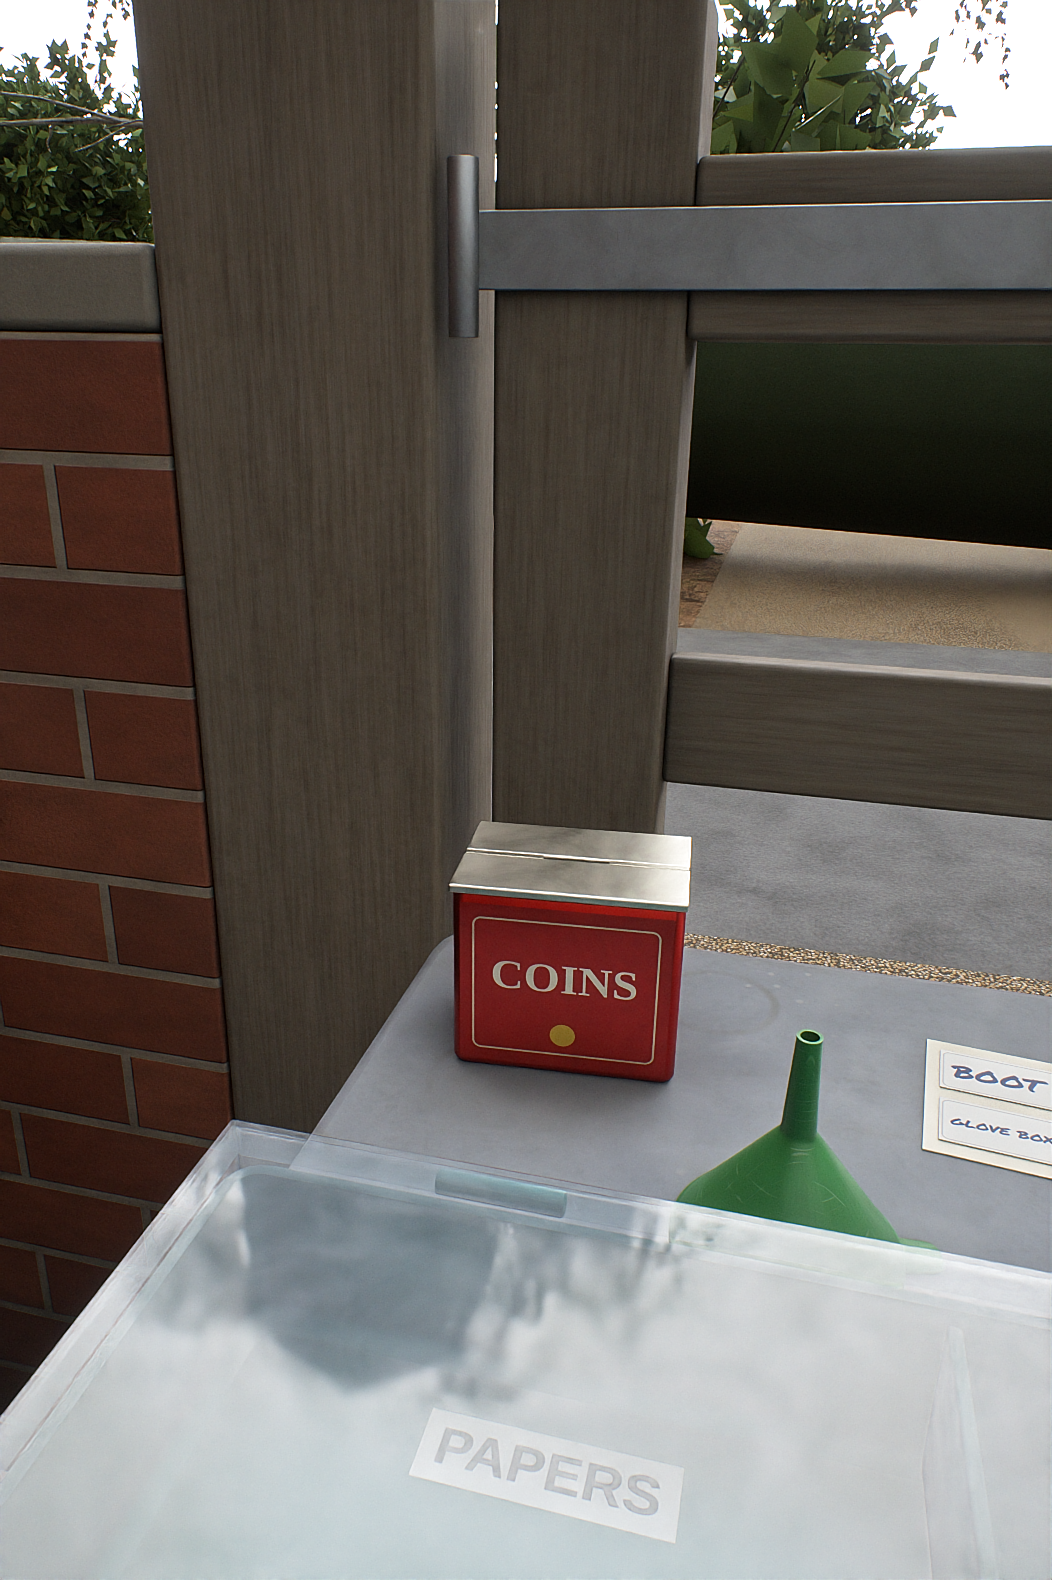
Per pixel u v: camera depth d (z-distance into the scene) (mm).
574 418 643
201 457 692
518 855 503
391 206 614
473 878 480
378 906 773
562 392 640
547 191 606
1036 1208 425
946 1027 539
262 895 794
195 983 837
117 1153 919
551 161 601
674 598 697
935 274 570
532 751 721
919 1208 424
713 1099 484
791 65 4997
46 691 780
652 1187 432
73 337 687
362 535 684
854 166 567
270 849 779
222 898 804
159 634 742
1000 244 559
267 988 822
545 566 677
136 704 766
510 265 619
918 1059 514
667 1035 483
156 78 622
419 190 608
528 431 652
